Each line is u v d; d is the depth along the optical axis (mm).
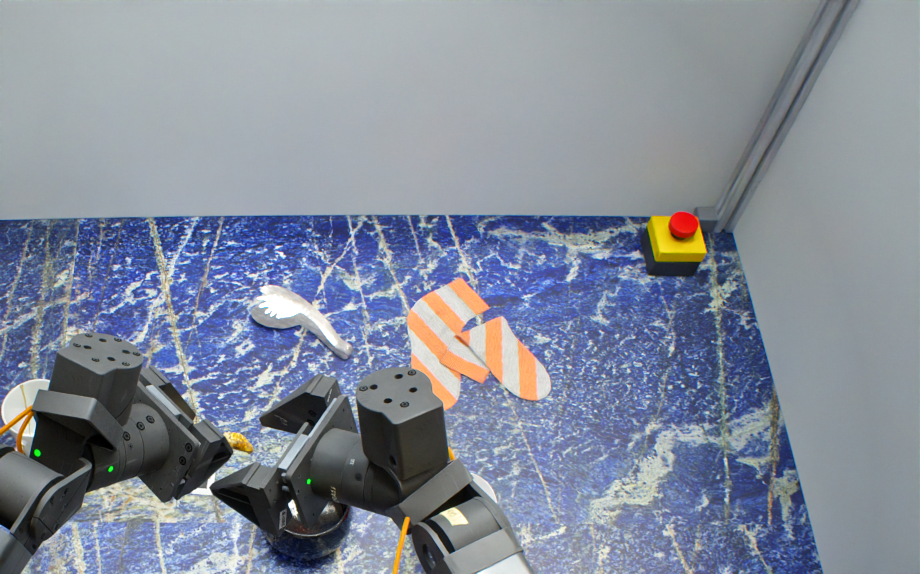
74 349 812
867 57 1158
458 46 1292
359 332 1474
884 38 1122
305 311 1454
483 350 1446
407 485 832
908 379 1101
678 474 1356
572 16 1245
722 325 1461
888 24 1112
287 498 922
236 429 1409
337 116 1401
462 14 1249
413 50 1300
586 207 1543
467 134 1423
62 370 803
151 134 1436
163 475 929
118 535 1343
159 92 1369
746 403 1401
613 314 1475
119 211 1575
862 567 1195
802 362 1334
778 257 1394
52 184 1525
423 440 811
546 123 1400
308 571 1312
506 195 1526
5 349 1483
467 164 1473
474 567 783
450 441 1389
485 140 1432
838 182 1234
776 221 1397
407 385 825
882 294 1148
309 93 1366
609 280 1503
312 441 902
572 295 1492
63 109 1397
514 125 1405
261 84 1354
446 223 1560
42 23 1272
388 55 1308
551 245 1535
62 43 1299
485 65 1317
